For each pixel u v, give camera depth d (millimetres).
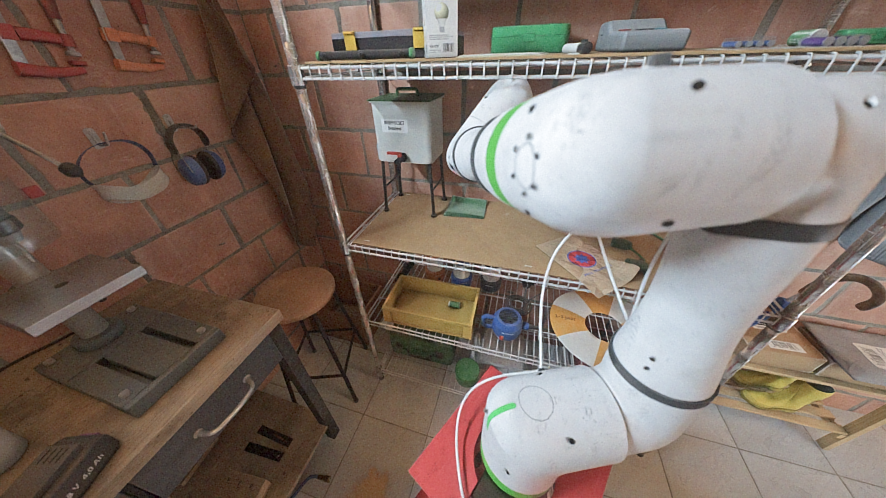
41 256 663
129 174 793
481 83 922
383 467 1108
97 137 720
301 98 657
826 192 205
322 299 1032
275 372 1441
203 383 592
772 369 988
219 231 1059
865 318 991
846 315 1004
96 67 704
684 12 702
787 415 1097
